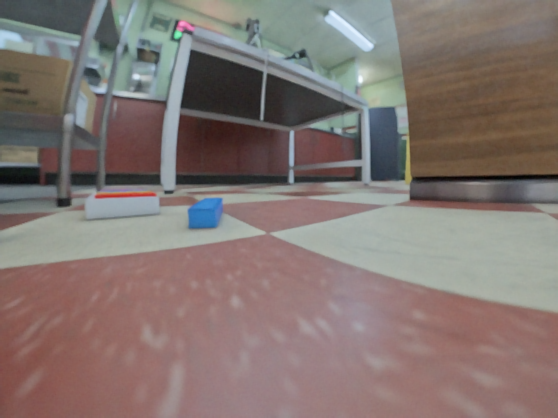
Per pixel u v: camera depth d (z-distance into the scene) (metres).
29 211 0.173
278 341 0.059
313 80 1.193
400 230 0.216
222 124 2.014
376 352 0.053
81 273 0.071
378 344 0.056
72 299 0.051
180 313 0.065
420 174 0.508
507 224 0.191
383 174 2.930
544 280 0.071
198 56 0.835
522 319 0.051
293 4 2.365
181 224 0.223
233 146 2.115
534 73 0.294
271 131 2.484
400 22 0.526
